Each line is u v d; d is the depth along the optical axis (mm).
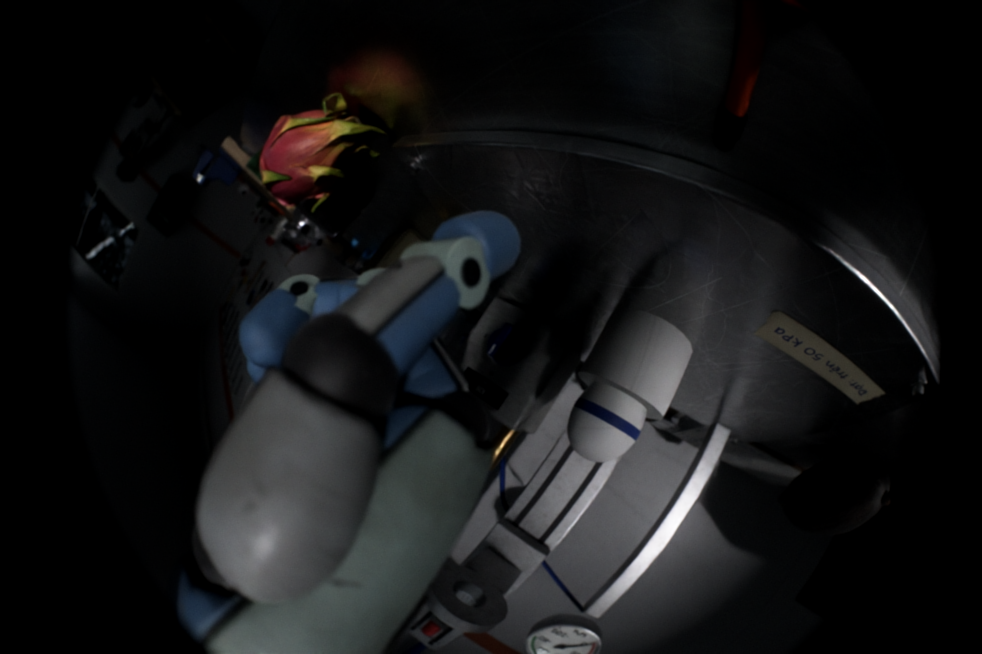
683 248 86
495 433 556
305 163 123
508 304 277
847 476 63
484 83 79
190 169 1019
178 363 1504
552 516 213
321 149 123
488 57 66
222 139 1167
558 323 253
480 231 55
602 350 149
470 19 51
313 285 57
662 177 67
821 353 62
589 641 132
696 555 315
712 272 85
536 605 364
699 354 139
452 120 108
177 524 437
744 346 103
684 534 348
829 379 64
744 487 338
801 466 164
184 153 865
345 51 77
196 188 1178
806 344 67
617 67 50
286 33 58
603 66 52
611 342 147
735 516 320
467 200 150
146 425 676
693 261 88
